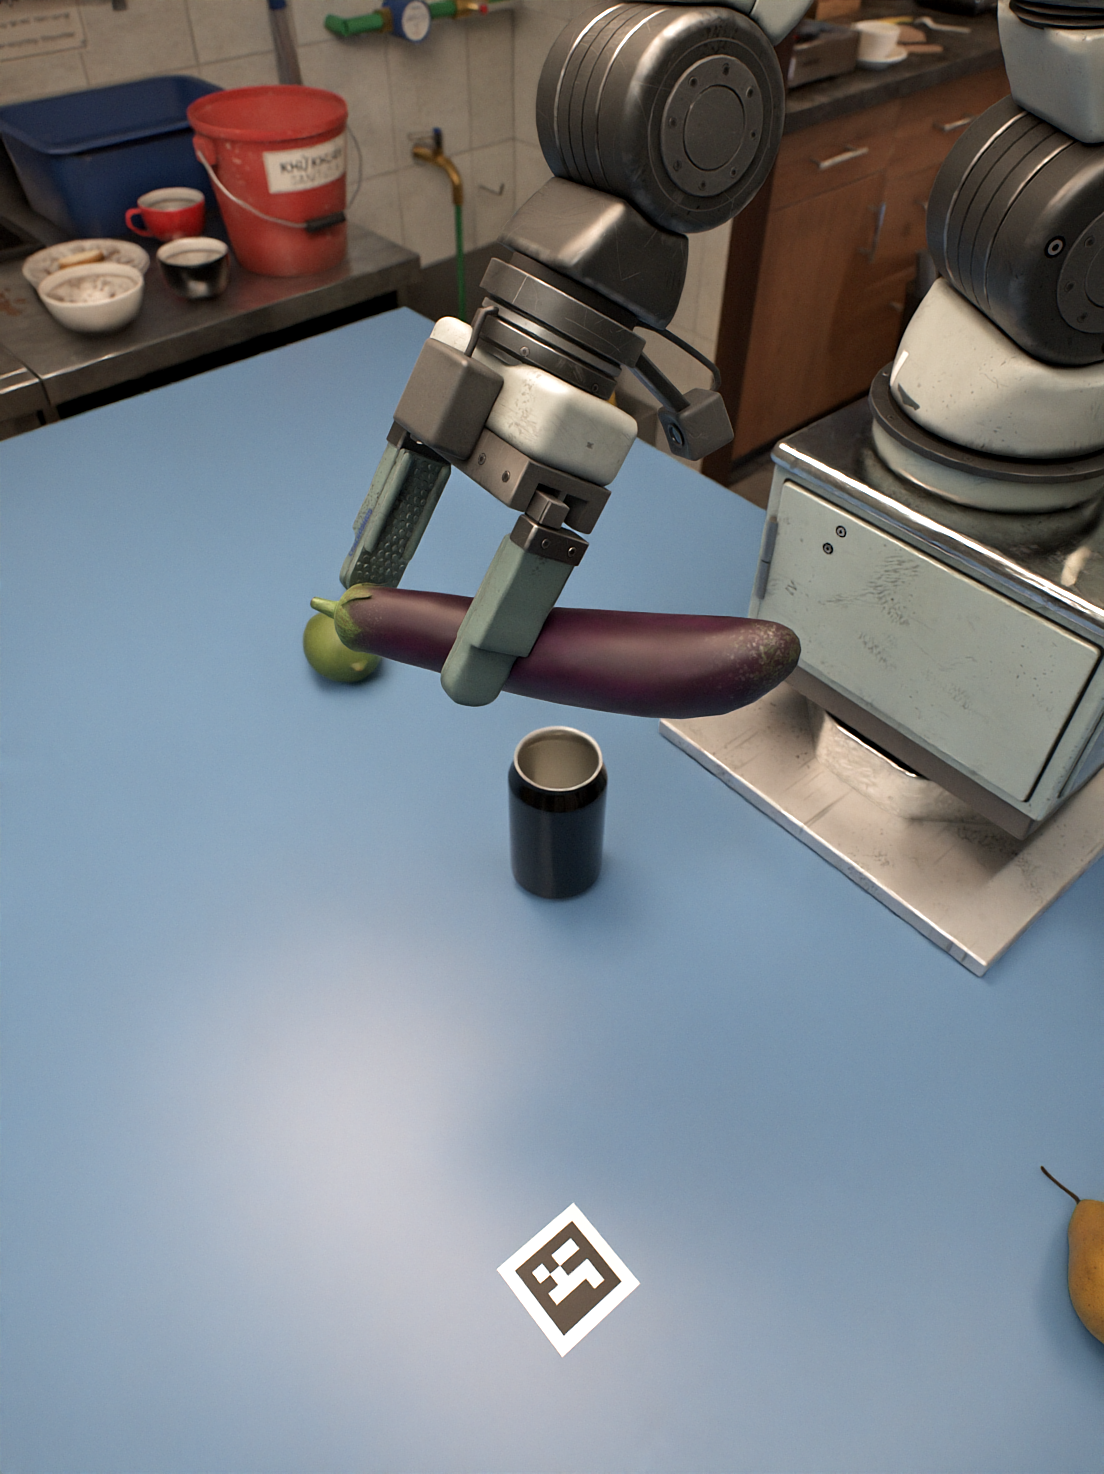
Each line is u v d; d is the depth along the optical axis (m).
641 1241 0.581
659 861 0.766
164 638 0.935
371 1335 0.547
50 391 1.335
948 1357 0.543
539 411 0.393
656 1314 0.555
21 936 0.716
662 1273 0.570
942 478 0.631
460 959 0.706
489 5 2.055
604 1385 0.532
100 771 0.823
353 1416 0.522
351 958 0.706
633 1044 0.664
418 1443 0.514
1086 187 0.510
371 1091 0.641
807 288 2.476
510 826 0.711
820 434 0.693
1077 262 0.534
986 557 0.605
